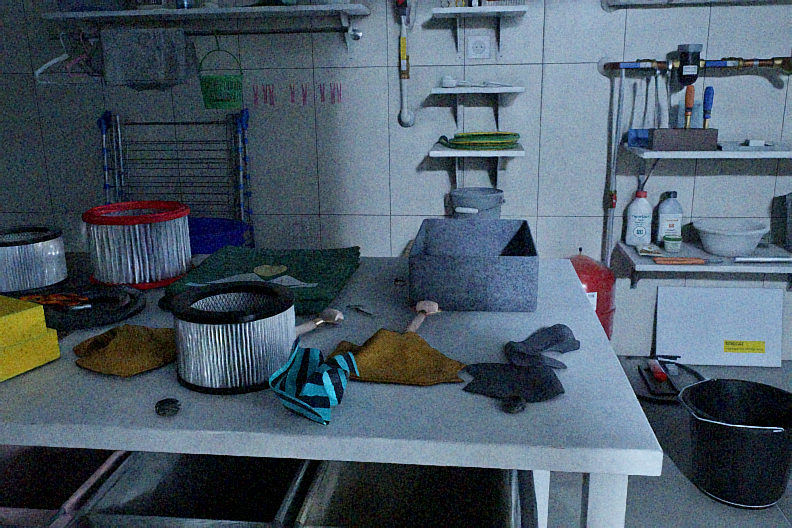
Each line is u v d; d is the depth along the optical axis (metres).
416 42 2.775
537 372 0.846
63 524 0.885
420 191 2.925
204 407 0.790
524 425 0.737
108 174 3.067
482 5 2.711
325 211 2.995
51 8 2.910
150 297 1.200
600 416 0.754
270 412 0.775
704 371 2.830
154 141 2.981
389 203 2.953
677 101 2.717
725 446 1.882
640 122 2.753
